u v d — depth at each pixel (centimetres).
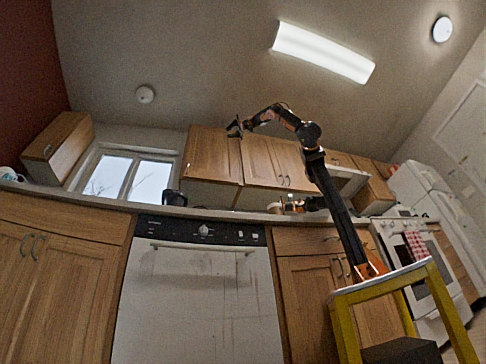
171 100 202.1
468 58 138.0
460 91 156.4
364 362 36.1
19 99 110.8
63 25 125.3
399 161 262.5
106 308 51.5
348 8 132.2
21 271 47.7
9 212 59.7
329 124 232.6
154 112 211.0
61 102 171.3
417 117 219.4
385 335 59.6
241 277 72.3
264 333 58.2
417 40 142.5
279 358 52.2
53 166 124.9
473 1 95.1
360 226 107.5
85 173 166.0
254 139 193.2
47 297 46.3
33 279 48.0
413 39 142.7
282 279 74.2
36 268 50.9
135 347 46.2
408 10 121.8
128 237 73.8
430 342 27.6
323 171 88.9
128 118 213.0
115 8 126.3
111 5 123.6
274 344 55.7
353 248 61.8
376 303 70.9
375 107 211.9
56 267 54.4
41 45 117.1
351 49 161.9
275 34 151.6
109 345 44.9
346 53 159.5
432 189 145.6
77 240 64.2
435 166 198.2
